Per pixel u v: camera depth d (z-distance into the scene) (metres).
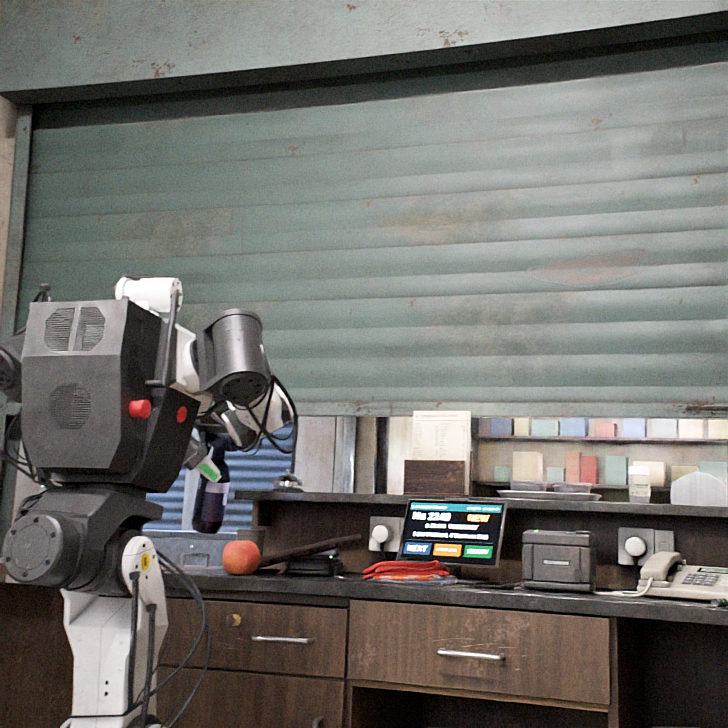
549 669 2.134
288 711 2.292
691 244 2.862
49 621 3.092
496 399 2.954
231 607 2.371
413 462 2.760
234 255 3.308
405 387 3.051
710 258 2.845
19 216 3.555
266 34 3.240
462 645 2.195
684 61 2.984
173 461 2.016
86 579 1.876
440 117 3.183
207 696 2.356
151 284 2.108
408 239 3.133
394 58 3.122
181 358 1.988
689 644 2.569
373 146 3.237
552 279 2.966
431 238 3.110
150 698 2.038
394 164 3.195
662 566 2.315
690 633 2.571
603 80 3.044
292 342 3.181
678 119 2.954
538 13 2.971
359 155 3.241
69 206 3.545
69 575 1.829
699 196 2.885
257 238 3.297
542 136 3.067
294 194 3.287
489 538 2.519
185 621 2.401
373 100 3.271
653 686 2.579
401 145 3.207
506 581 2.714
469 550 2.521
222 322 1.996
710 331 2.803
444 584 2.325
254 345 1.974
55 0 3.508
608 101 3.027
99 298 3.432
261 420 2.136
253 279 3.272
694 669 2.557
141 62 3.369
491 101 3.137
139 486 2.002
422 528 2.600
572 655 2.124
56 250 3.523
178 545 3.311
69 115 3.624
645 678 2.588
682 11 2.844
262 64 3.229
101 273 3.444
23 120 3.609
